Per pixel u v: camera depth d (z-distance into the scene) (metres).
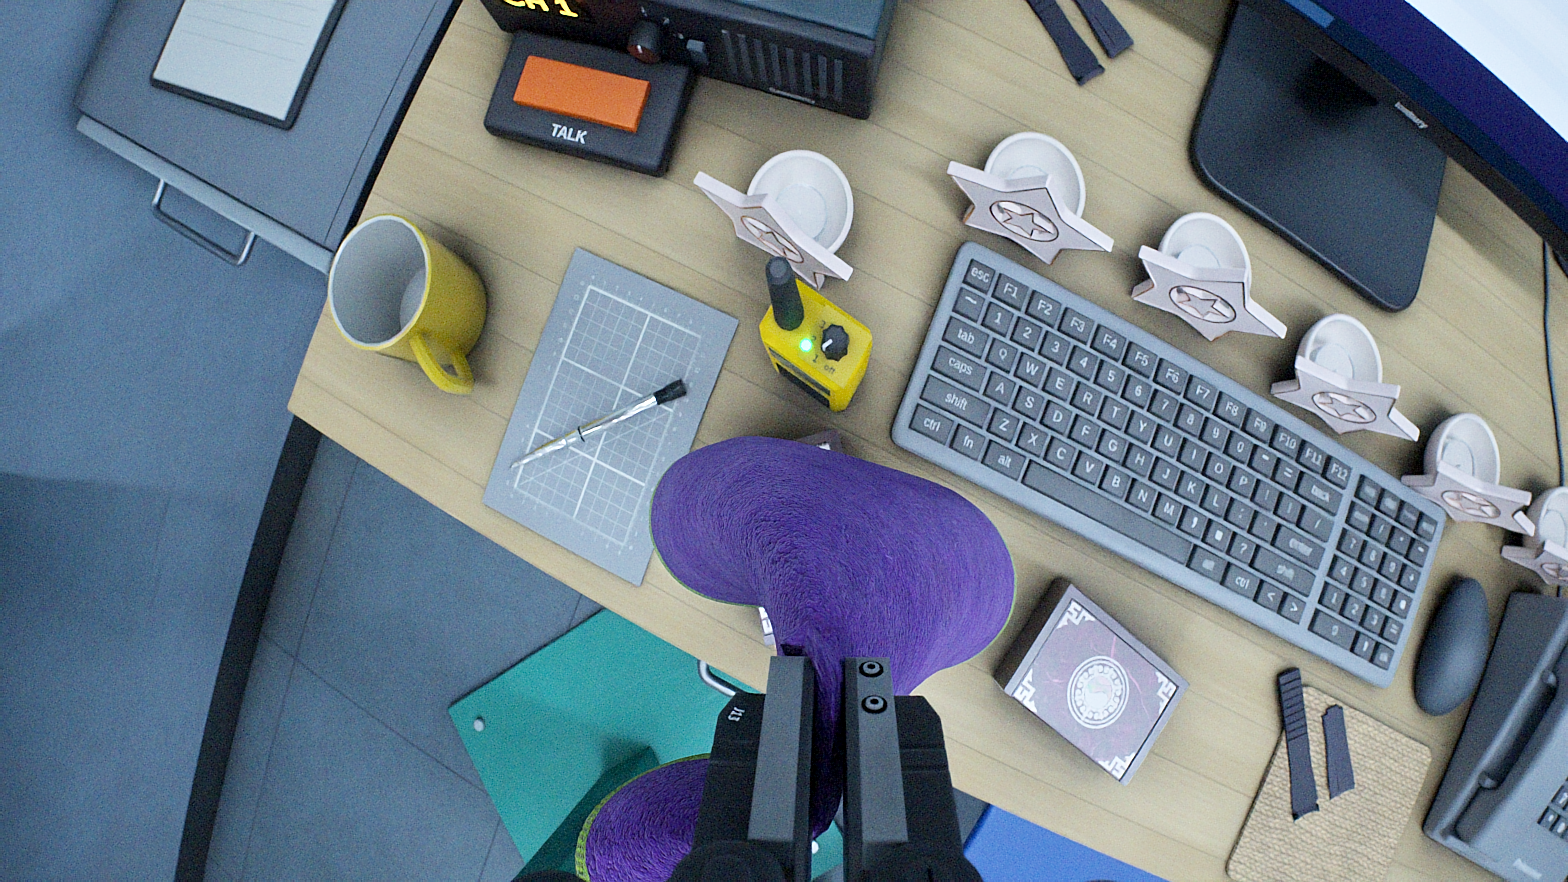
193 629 1.094
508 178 0.548
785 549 0.141
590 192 0.545
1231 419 0.496
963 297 0.507
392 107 0.576
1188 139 0.532
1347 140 0.515
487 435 0.538
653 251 0.541
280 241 0.585
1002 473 0.508
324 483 1.299
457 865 1.256
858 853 0.080
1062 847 0.780
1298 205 0.514
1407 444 0.514
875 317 0.533
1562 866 0.461
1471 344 0.515
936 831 0.086
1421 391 0.515
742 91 0.544
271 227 0.586
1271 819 0.500
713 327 0.534
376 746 1.272
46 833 0.823
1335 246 0.512
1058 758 0.513
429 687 1.274
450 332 0.497
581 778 1.244
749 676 0.524
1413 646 0.506
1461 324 0.517
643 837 0.129
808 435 0.530
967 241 0.515
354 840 1.264
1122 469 0.506
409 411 0.542
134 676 0.972
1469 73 0.351
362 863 1.262
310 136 0.578
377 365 0.544
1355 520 0.490
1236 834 0.505
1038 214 0.470
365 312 0.492
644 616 0.528
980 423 0.506
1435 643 0.488
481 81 0.553
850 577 0.140
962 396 0.507
